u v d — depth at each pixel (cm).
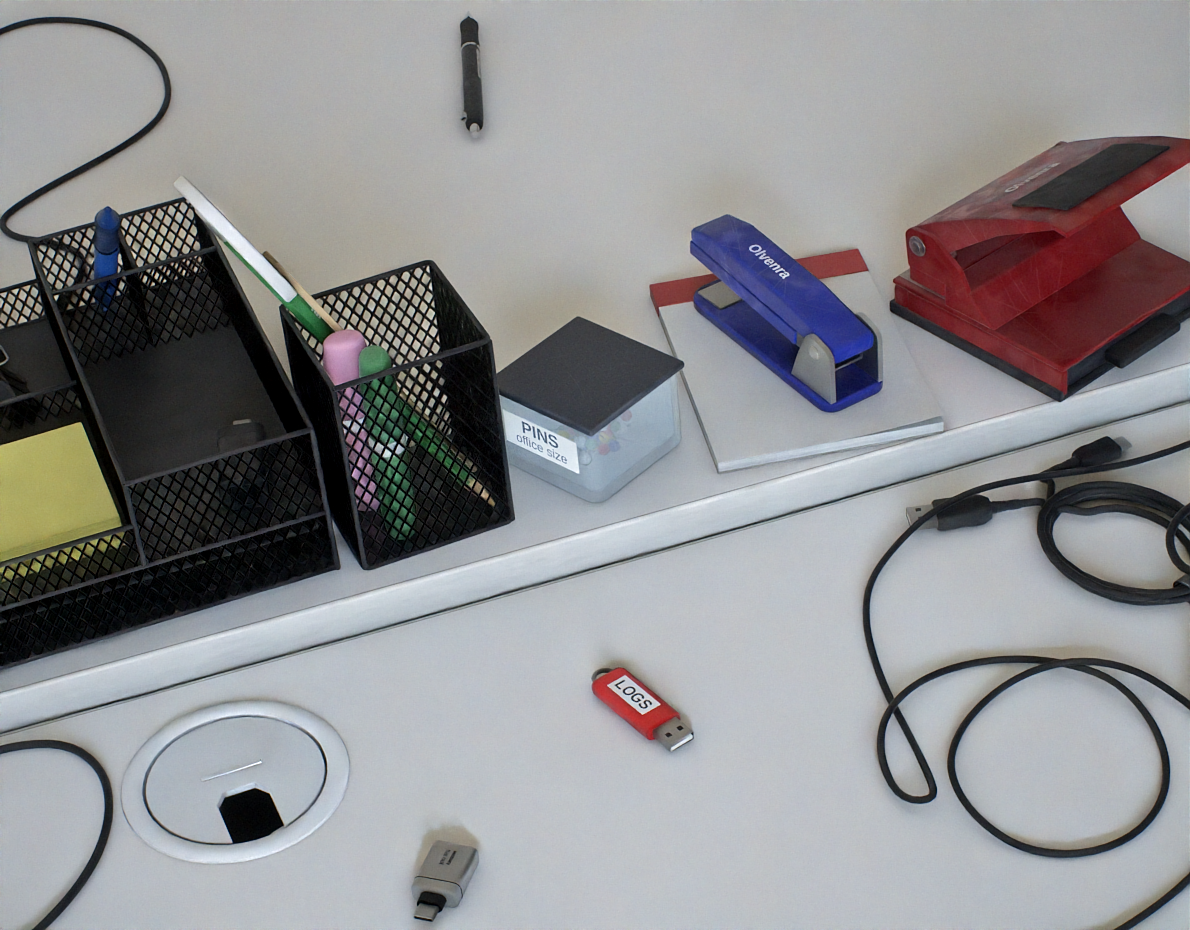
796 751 108.5
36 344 127.3
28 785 110.4
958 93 145.2
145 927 103.5
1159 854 102.2
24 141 149.6
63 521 113.3
